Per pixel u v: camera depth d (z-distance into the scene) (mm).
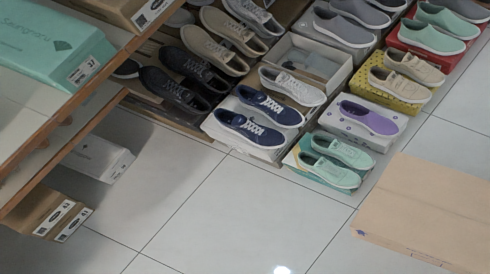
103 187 2099
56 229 1927
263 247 1994
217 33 1904
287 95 1956
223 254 1990
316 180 2049
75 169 2014
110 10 1294
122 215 2056
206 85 1873
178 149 2146
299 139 2078
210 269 1972
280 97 1962
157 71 1778
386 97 2089
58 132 1716
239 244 2001
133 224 2042
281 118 1880
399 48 2178
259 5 2044
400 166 1874
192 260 1986
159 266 1982
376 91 2090
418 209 1816
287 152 2035
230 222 2032
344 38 2000
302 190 2067
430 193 1834
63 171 2129
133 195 2083
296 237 2003
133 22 1336
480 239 1773
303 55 2148
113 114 2211
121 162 2063
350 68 2090
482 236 1776
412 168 1870
